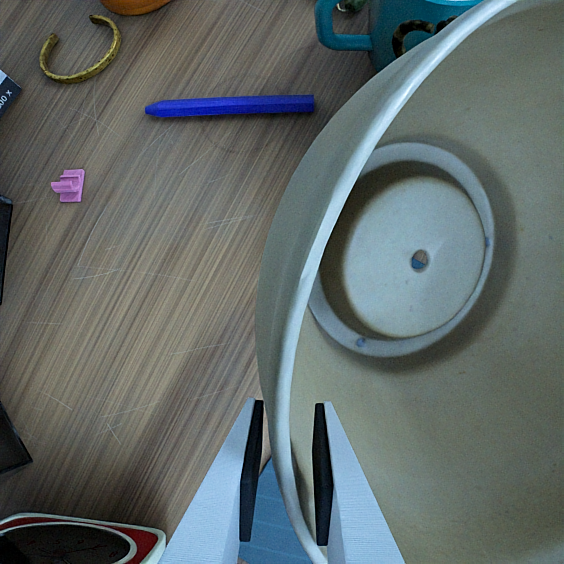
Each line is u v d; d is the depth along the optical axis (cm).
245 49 32.4
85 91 33.2
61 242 31.3
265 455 27.7
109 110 32.7
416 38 24.7
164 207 31.0
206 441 28.2
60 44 34.2
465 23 6.2
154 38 33.4
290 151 30.8
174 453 28.3
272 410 7.2
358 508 6.6
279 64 32.0
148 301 30.0
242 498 7.5
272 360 7.3
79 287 30.6
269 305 8.7
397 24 24.5
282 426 7.2
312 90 31.4
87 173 32.0
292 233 8.2
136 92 32.7
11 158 32.9
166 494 27.9
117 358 29.6
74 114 32.9
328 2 24.1
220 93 32.0
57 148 32.6
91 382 29.5
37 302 30.8
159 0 32.9
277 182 30.5
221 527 6.1
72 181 31.4
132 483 28.2
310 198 7.9
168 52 33.0
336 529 6.6
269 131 31.2
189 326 29.5
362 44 28.8
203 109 30.8
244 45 32.5
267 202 30.3
